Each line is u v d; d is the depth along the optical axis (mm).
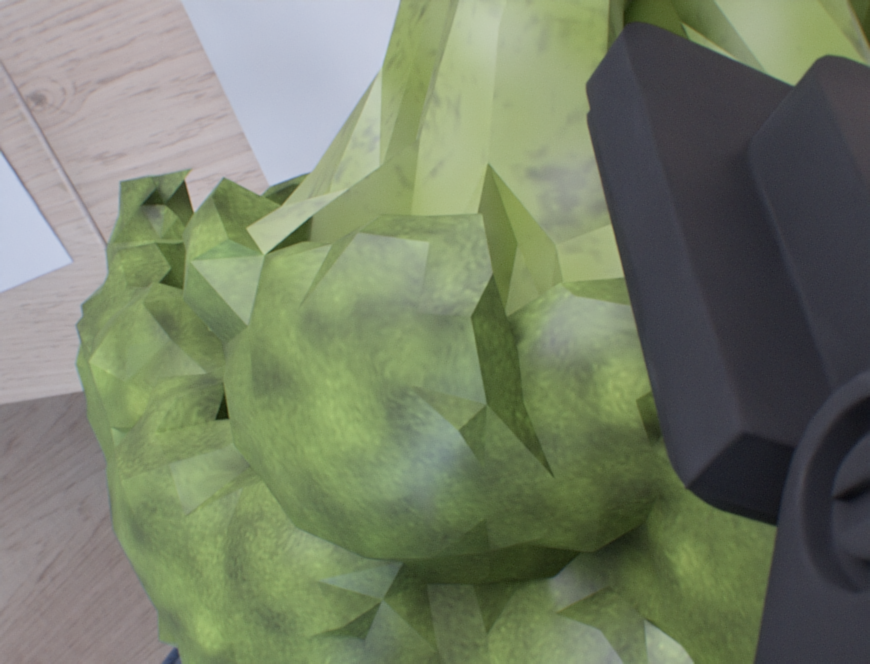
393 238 106
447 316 103
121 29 560
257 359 113
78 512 1061
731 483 70
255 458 119
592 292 106
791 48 130
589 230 118
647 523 111
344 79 495
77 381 726
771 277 80
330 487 111
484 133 120
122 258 167
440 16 155
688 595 106
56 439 1054
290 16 493
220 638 129
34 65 603
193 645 134
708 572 104
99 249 651
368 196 122
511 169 119
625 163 87
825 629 62
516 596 121
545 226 117
